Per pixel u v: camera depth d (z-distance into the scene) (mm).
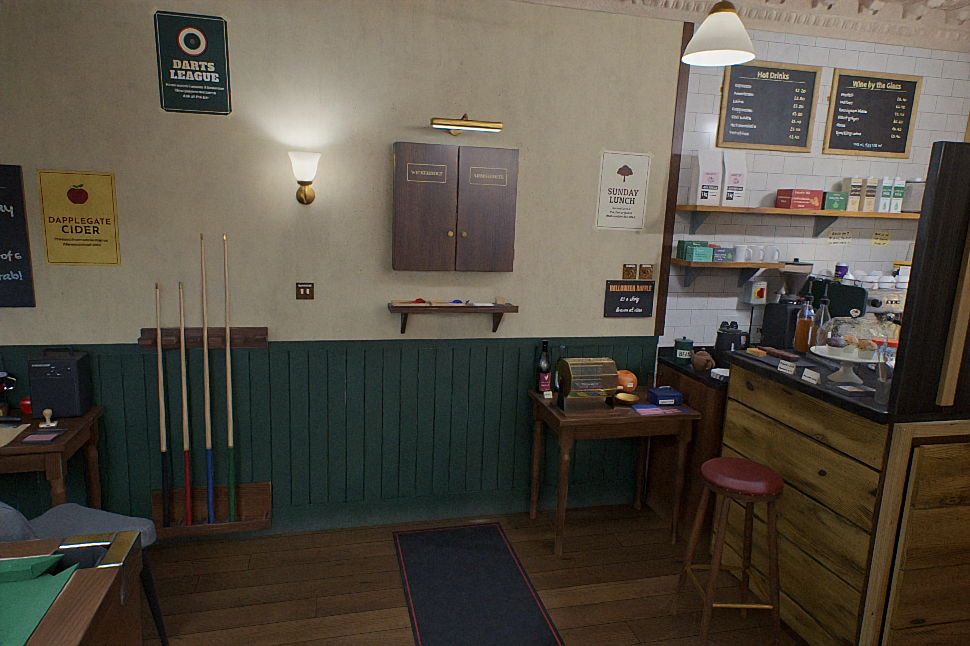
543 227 3384
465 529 3450
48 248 2835
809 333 3077
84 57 2735
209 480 3113
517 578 3020
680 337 3721
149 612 2694
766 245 3583
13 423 2735
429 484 3508
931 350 2158
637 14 3277
